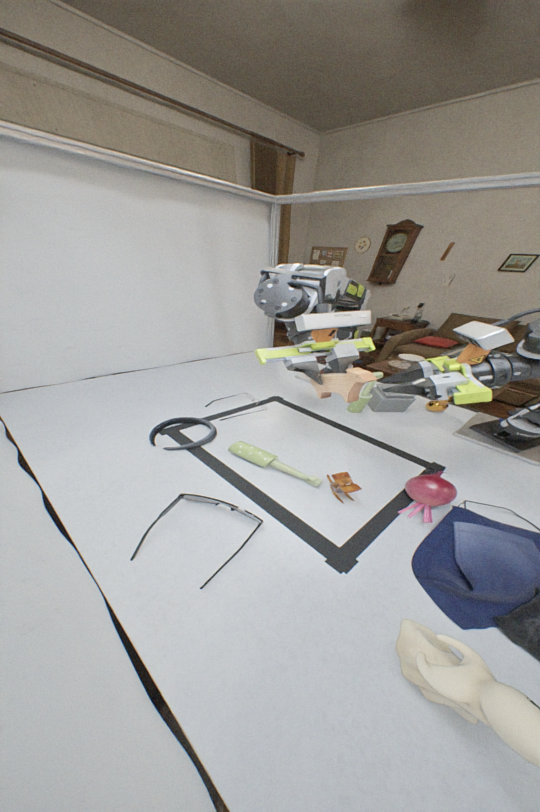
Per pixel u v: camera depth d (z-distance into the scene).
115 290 0.656
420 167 2.103
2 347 0.614
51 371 0.720
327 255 3.114
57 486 0.438
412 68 1.528
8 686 0.161
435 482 0.432
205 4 1.242
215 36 1.417
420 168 2.107
